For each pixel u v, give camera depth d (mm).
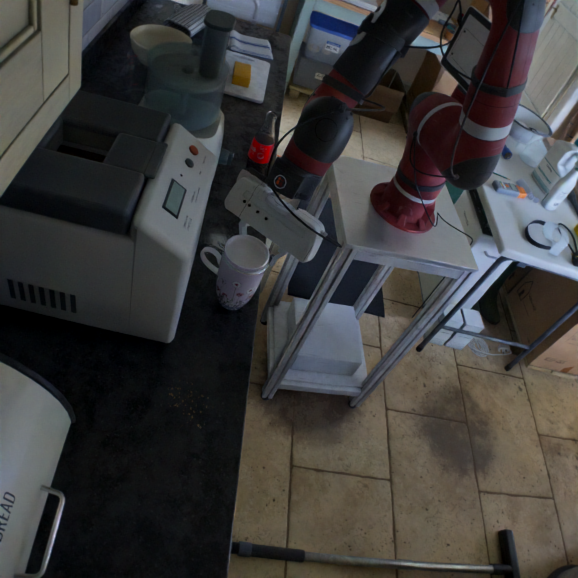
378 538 1672
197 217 761
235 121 1431
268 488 1678
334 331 1899
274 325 1958
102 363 827
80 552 633
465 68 1122
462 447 2026
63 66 399
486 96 871
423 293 2453
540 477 2040
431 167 1254
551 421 2271
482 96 877
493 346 2484
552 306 2264
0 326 808
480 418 2156
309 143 805
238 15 3297
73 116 741
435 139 1072
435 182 1282
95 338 853
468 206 2210
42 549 619
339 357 1825
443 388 2204
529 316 2416
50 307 810
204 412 829
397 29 845
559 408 2343
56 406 678
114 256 707
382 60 876
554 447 2173
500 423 2171
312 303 1449
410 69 3945
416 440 1983
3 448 572
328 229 2667
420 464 1916
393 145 3516
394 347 1691
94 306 801
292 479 1725
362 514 1714
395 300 2480
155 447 764
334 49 3295
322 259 2501
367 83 903
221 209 1167
